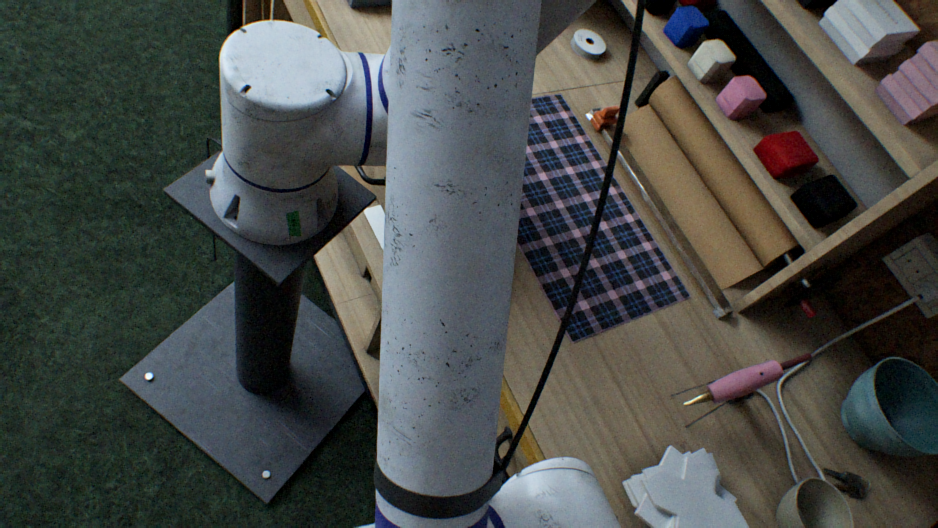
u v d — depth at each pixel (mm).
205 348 1689
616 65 1381
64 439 1498
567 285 1045
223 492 1551
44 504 1428
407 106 355
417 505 430
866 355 1185
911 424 1072
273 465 1598
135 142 1952
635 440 943
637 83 1373
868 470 1049
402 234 379
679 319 1083
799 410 1066
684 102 1206
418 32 339
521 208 1095
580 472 558
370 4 1226
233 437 1601
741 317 1130
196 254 1828
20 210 1731
